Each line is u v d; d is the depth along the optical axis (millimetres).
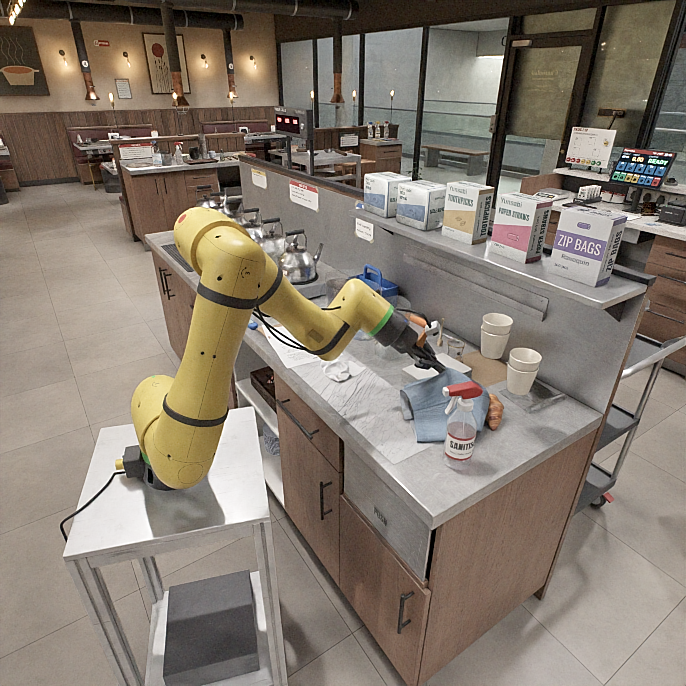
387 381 1521
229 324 834
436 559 1165
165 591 1845
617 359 1295
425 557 1174
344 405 1406
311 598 1823
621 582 1886
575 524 2131
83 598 1037
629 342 1260
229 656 1404
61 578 1891
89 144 8048
